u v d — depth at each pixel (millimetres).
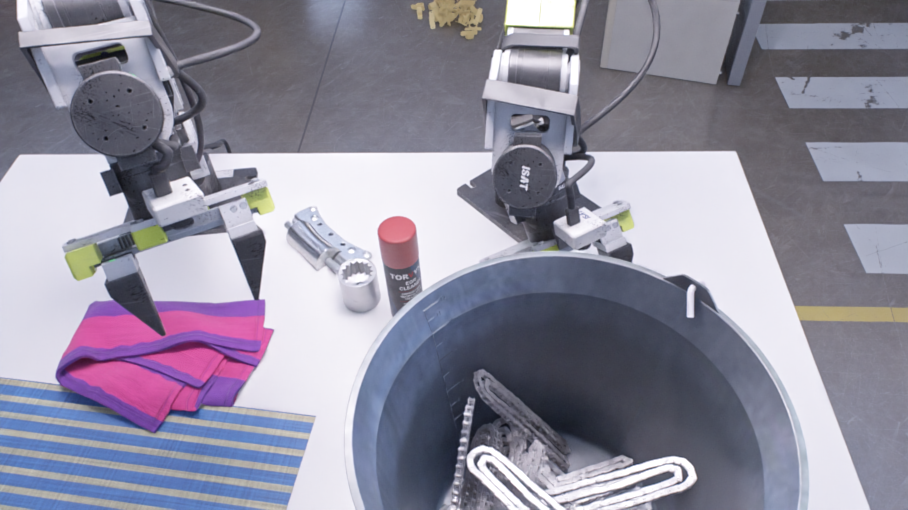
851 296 1945
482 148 2441
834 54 2762
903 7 2986
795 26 2912
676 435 629
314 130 2545
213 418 771
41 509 707
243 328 833
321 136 2520
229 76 2806
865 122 2465
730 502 542
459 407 671
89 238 538
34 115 2670
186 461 738
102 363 800
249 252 578
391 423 565
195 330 806
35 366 829
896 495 1562
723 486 559
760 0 2376
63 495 717
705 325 564
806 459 469
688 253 914
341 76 2778
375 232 960
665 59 2639
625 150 2407
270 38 2995
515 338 651
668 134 2458
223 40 2997
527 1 674
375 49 2906
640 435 675
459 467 627
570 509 636
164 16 3158
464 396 668
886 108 2515
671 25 2536
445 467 692
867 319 1890
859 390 1744
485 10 3093
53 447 754
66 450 751
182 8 3202
